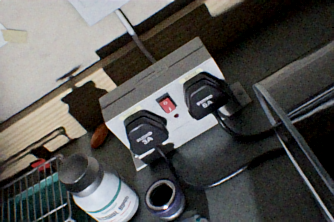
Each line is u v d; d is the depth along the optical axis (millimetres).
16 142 730
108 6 636
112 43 690
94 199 570
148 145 592
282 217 524
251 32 718
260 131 605
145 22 683
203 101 570
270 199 543
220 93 570
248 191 562
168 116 604
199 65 565
